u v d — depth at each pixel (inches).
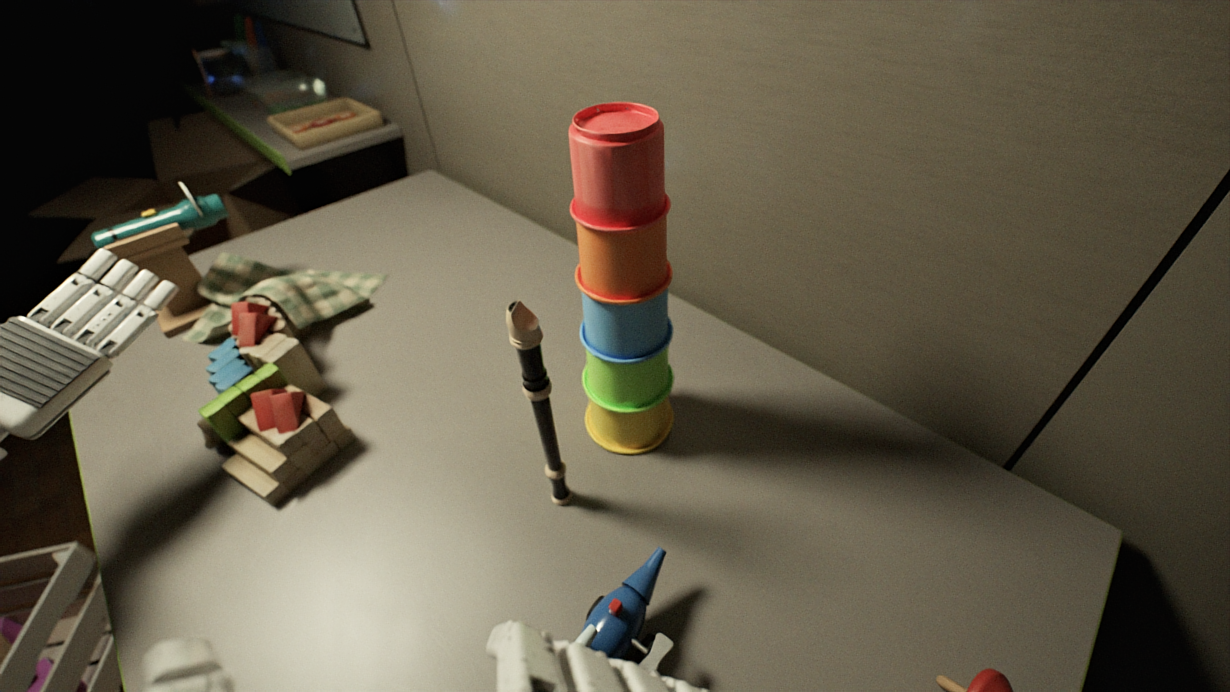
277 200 72.26
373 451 22.35
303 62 58.96
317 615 17.18
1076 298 16.64
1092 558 17.70
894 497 19.82
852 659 15.67
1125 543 19.37
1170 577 18.77
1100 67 13.59
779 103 20.63
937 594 17.02
